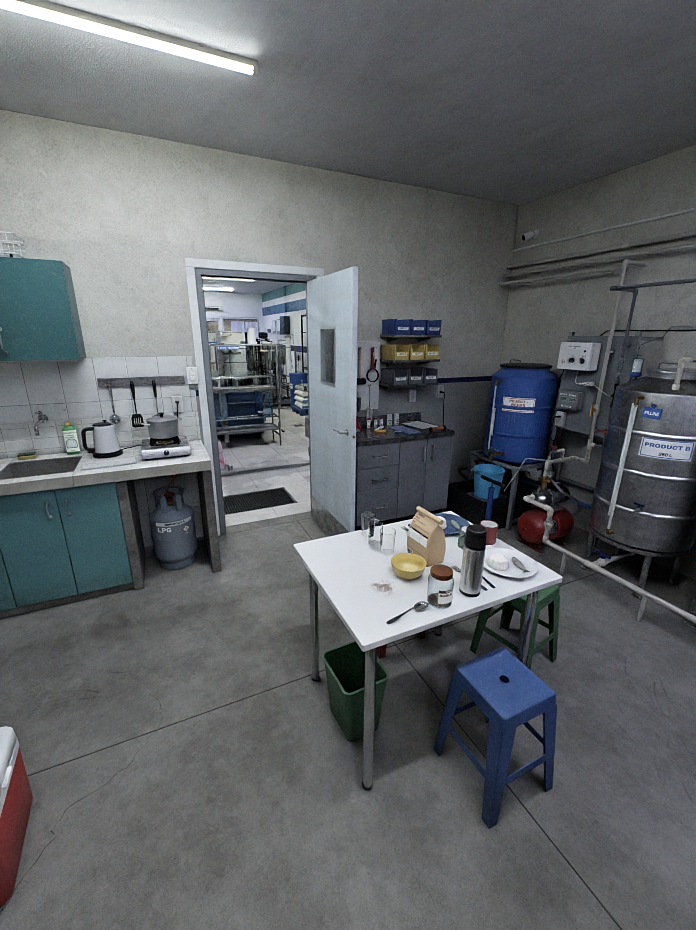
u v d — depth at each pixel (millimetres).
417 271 3587
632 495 2557
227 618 2466
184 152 2648
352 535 1933
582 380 3168
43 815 1454
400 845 1375
